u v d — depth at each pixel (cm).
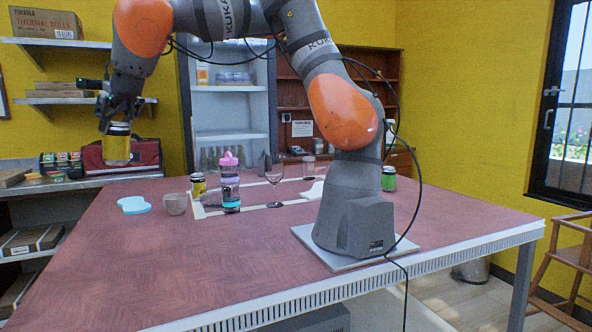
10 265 201.3
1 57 193.1
